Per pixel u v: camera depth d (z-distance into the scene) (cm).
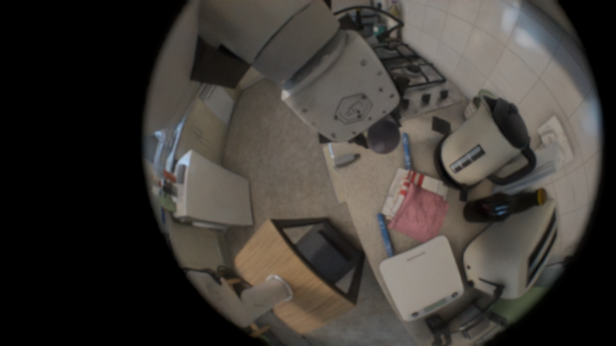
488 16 22.4
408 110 44.6
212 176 61.8
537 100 19.7
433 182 32.1
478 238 22.6
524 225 13.2
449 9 34.8
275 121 157.6
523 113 26.4
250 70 183.4
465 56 41.5
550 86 13.5
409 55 61.1
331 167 127.1
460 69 47.1
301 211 106.6
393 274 20.4
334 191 117.4
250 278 21.7
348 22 12.7
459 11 31.5
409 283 18.9
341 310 22.0
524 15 10.1
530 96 22.0
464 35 36.5
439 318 11.2
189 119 63.2
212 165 65.1
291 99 10.0
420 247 23.4
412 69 53.3
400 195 30.2
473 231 25.8
